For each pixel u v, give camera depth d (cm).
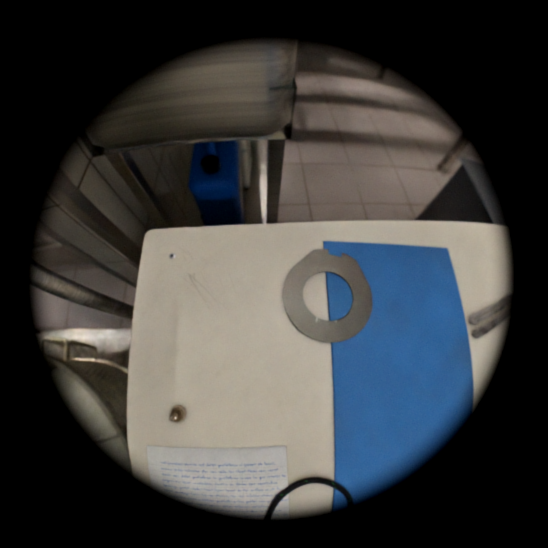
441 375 25.7
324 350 26.8
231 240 31.7
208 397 24.4
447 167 121.5
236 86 24.2
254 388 25.0
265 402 24.5
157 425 22.9
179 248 30.9
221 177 51.7
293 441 23.1
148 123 27.3
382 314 28.4
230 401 24.4
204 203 57.4
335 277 30.0
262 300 28.7
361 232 33.0
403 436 23.1
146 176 57.8
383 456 22.3
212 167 49.3
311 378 25.6
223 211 61.4
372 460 22.1
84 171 33.3
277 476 21.6
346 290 29.4
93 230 39.6
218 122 28.8
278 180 44.2
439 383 25.3
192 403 24.1
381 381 25.4
